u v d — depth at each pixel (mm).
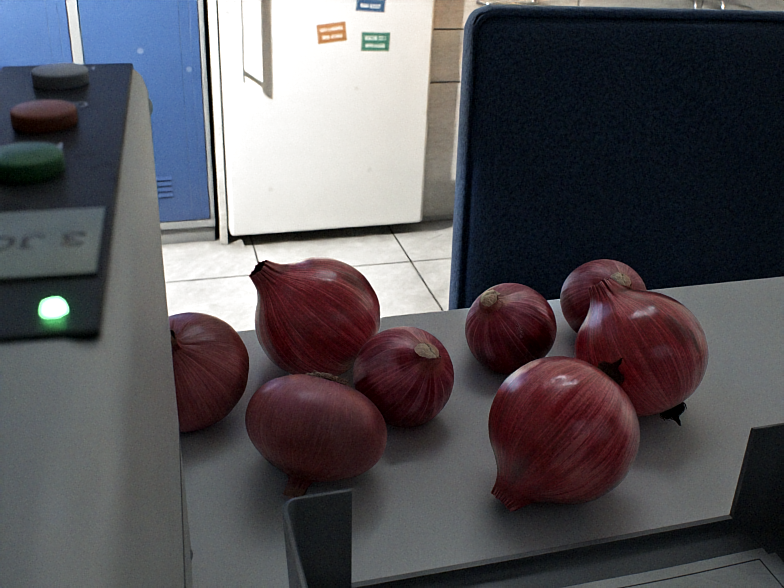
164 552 192
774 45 911
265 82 2211
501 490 439
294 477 444
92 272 155
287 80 2224
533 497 434
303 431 419
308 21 2168
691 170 955
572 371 431
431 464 479
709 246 991
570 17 875
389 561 414
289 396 427
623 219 964
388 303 2171
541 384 426
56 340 137
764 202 982
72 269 155
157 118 2241
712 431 515
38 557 97
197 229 2425
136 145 233
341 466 429
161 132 2261
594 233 962
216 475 464
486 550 423
